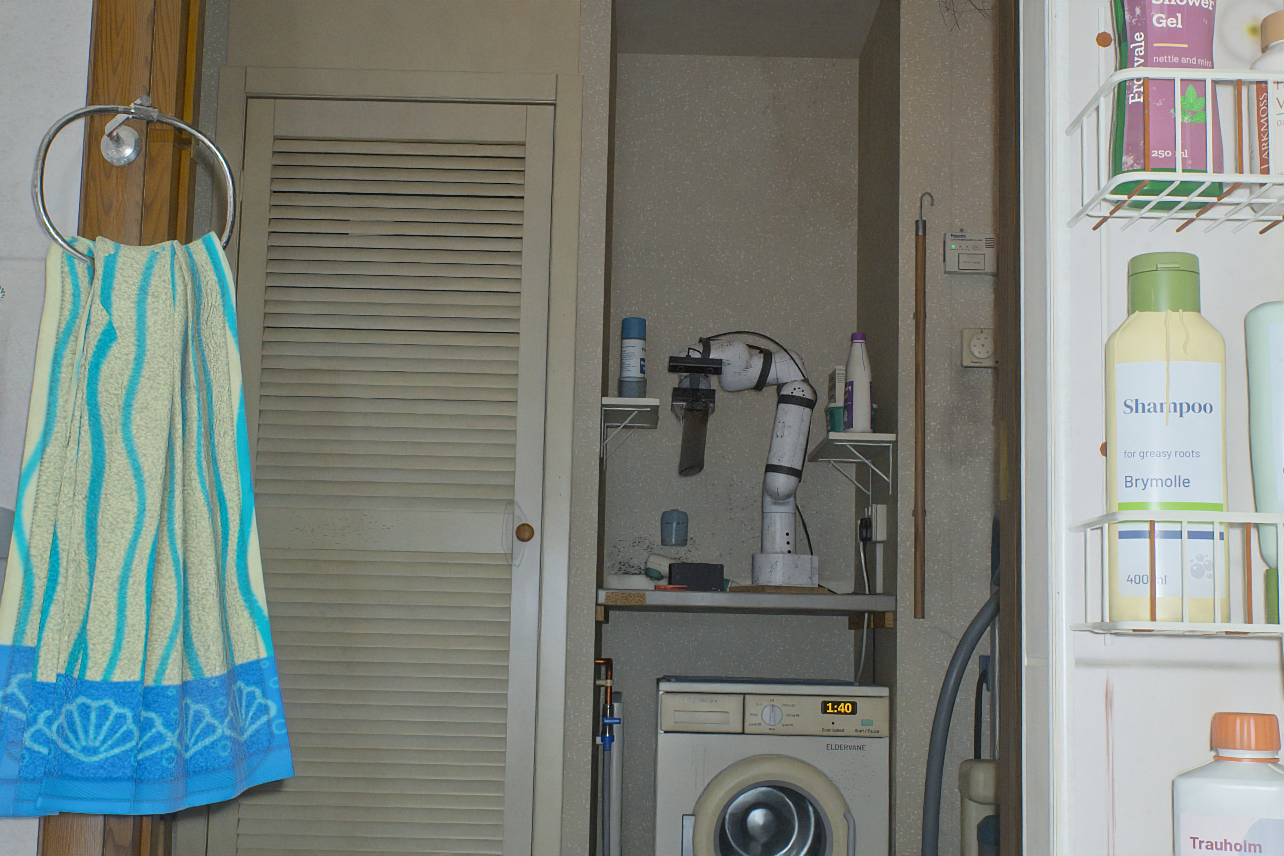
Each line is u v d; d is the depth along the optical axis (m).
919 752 3.673
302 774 3.658
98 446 1.728
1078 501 0.962
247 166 3.819
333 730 3.670
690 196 4.591
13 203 1.973
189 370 1.784
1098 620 0.954
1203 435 0.890
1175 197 0.907
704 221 4.583
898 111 3.869
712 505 4.489
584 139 3.838
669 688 3.746
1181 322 0.899
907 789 3.663
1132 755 0.945
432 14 3.860
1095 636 0.953
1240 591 0.956
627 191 4.592
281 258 3.797
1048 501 0.967
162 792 1.722
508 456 3.744
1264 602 0.955
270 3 3.862
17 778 1.675
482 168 3.824
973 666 3.696
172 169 1.982
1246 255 0.979
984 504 3.739
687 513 4.486
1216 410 0.894
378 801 3.655
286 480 3.758
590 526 3.731
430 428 3.774
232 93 3.821
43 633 1.701
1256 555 0.959
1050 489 0.966
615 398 3.816
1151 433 0.893
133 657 1.698
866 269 4.370
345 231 3.805
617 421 4.112
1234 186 0.881
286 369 3.790
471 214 3.824
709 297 4.557
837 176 4.599
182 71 2.014
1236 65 0.993
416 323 3.788
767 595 3.717
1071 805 0.940
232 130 3.811
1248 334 0.919
